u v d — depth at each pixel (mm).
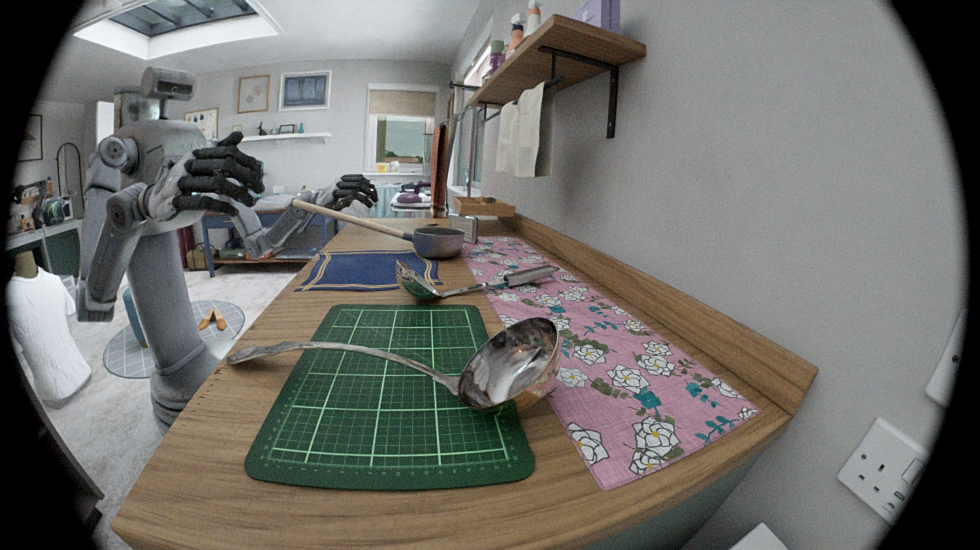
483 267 655
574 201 762
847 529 122
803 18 178
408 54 2832
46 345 580
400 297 478
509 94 890
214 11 1628
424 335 368
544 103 598
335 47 2468
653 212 494
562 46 486
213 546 95
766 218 289
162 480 117
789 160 248
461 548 136
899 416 113
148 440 768
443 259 696
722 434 212
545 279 606
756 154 292
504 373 291
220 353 1117
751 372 276
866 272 169
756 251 305
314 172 3147
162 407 778
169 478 121
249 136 2794
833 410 187
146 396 981
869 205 162
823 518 155
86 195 423
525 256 764
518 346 299
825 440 187
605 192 632
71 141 1681
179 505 107
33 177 1169
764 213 291
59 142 1480
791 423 234
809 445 204
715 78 330
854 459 144
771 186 277
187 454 146
